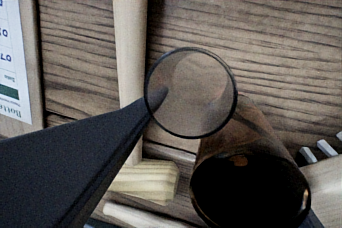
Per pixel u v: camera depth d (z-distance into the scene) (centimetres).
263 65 12.5
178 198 19.1
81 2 13.6
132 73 12.3
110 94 16.1
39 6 14.5
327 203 10.3
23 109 18.4
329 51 11.3
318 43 11.3
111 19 13.6
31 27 14.7
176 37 13.1
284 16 11.2
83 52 15.1
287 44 11.7
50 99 17.9
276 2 11.0
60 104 17.8
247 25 11.8
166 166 15.2
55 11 14.3
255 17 11.5
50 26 14.9
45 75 16.9
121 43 11.6
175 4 12.3
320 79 12.0
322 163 11.3
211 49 12.9
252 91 13.3
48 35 15.3
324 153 13.8
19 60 16.2
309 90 12.4
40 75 16.7
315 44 11.4
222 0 11.6
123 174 15.0
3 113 19.3
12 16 14.7
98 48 14.7
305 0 10.7
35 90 17.2
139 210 20.2
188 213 19.7
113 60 14.8
